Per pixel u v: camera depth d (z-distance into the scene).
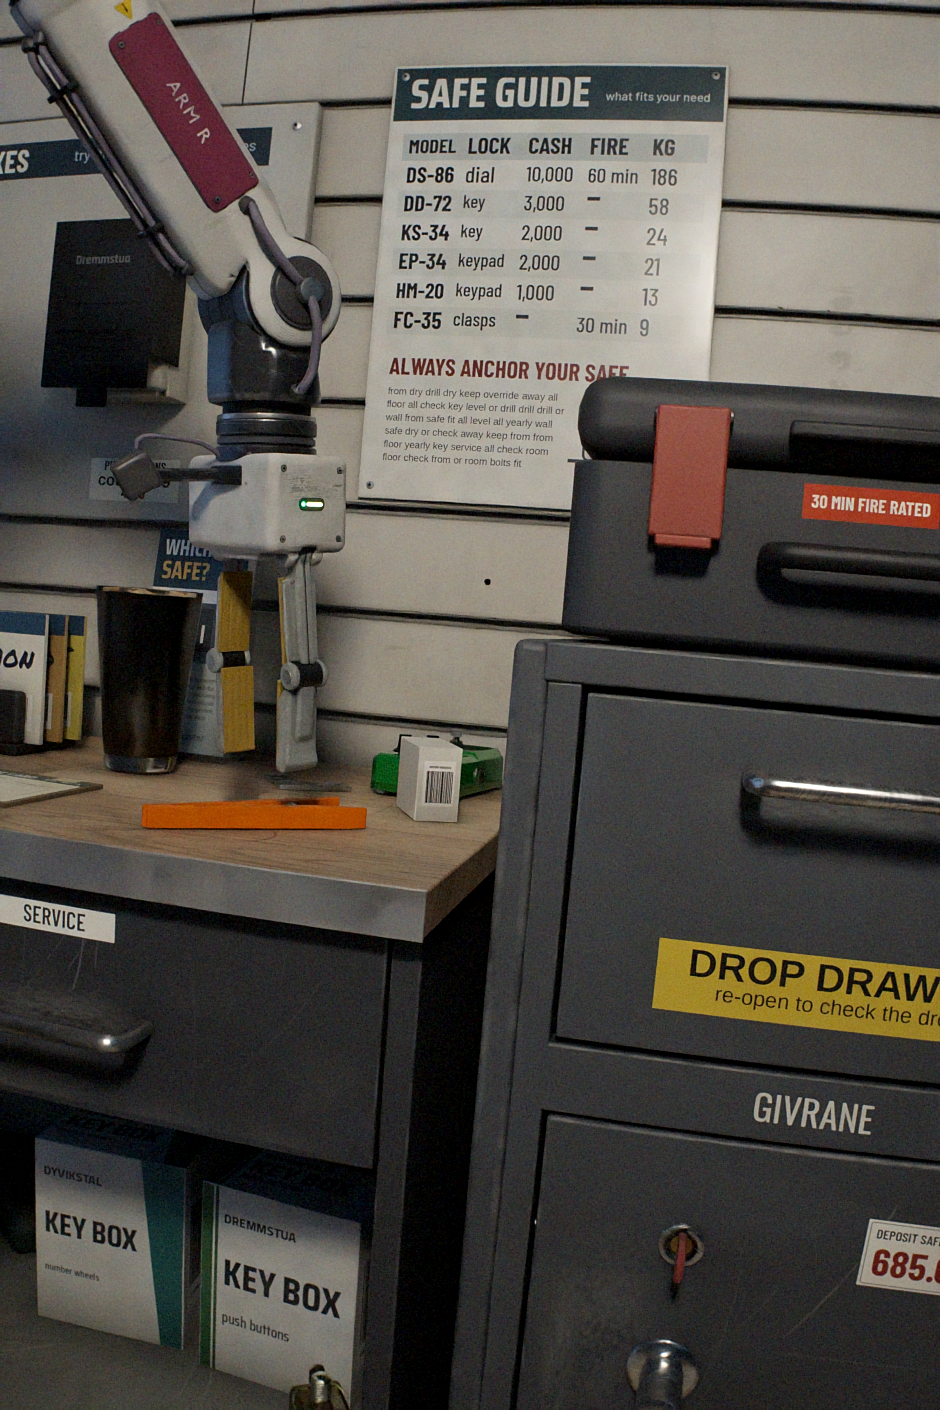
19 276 1.151
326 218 1.098
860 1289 0.617
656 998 0.631
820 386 1.012
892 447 0.642
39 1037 0.661
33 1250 0.982
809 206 1.007
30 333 1.152
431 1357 0.801
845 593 0.656
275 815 0.763
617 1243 0.645
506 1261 0.660
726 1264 0.632
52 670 1.019
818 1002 0.612
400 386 1.087
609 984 0.636
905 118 0.978
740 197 1.015
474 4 1.064
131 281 1.023
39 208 1.142
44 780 0.853
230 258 0.665
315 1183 0.857
